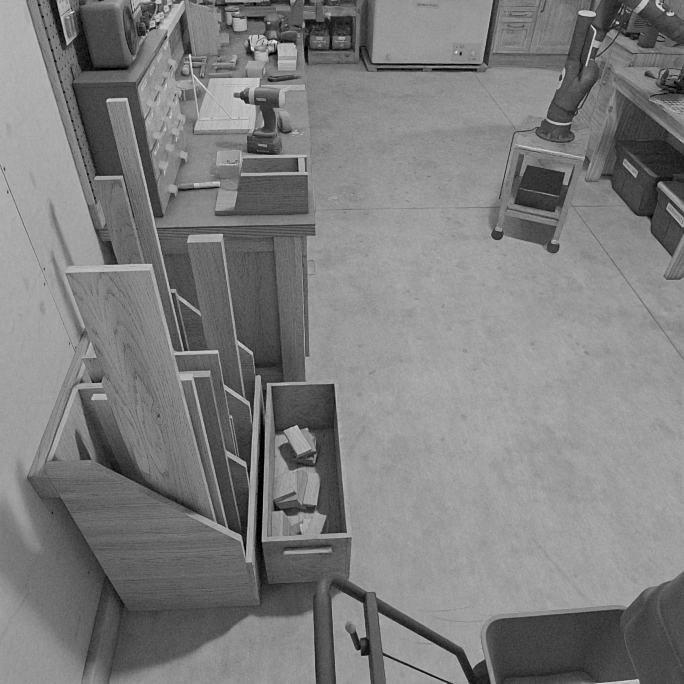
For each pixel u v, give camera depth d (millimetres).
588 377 2530
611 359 2618
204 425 1362
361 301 2901
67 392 1421
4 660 1108
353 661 1654
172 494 1378
